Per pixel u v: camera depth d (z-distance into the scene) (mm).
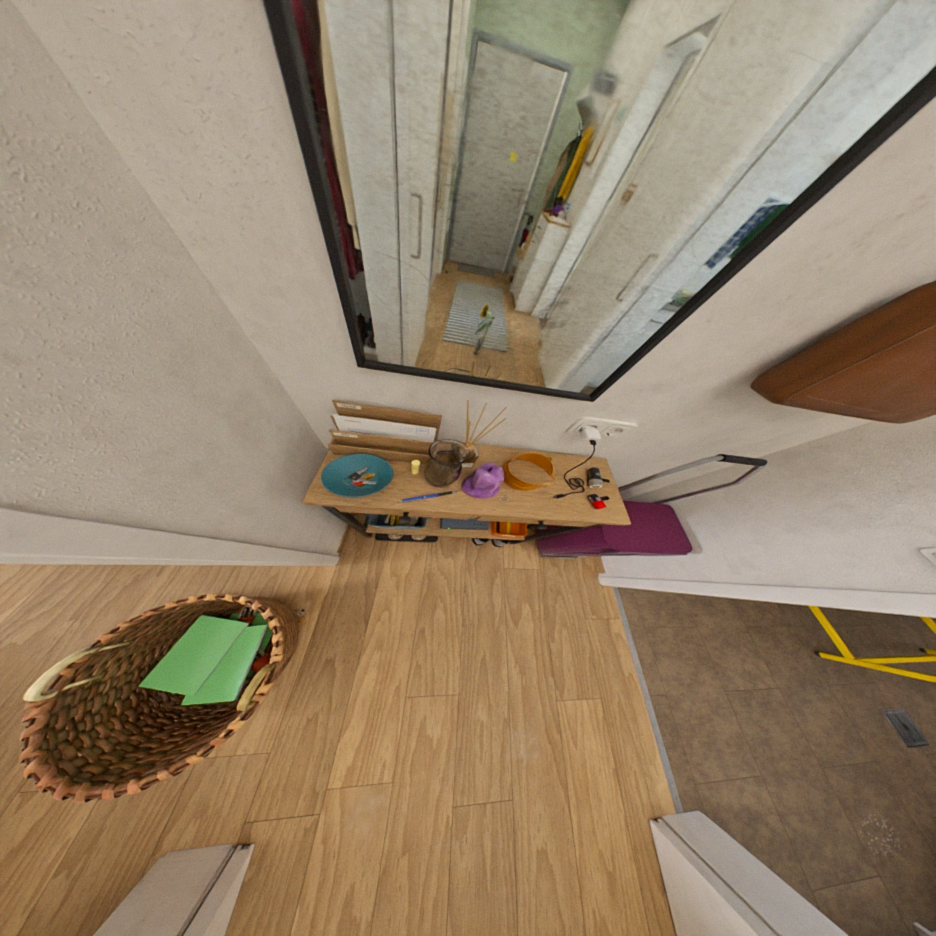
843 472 604
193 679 762
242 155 226
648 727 977
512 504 612
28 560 218
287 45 169
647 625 1207
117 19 171
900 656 1239
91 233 219
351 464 575
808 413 556
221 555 426
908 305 298
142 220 251
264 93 196
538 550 1225
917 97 181
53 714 588
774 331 373
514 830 769
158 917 528
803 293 322
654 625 1213
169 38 176
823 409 402
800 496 666
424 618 1057
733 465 825
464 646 1024
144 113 206
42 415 211
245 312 368
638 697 1029
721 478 851
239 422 423
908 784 1021
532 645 1070
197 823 679
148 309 270
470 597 1138
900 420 421
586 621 1168
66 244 207
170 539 332
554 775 854
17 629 829
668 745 956
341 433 558
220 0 164
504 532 1161
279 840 686
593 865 757
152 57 183
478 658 1009
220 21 170
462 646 1023
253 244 289
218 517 416
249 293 342
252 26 171
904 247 275
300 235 280
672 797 873
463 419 617
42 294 199
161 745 646
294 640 848
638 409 560
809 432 628
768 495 728
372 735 833
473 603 1125
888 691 1230
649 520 880
